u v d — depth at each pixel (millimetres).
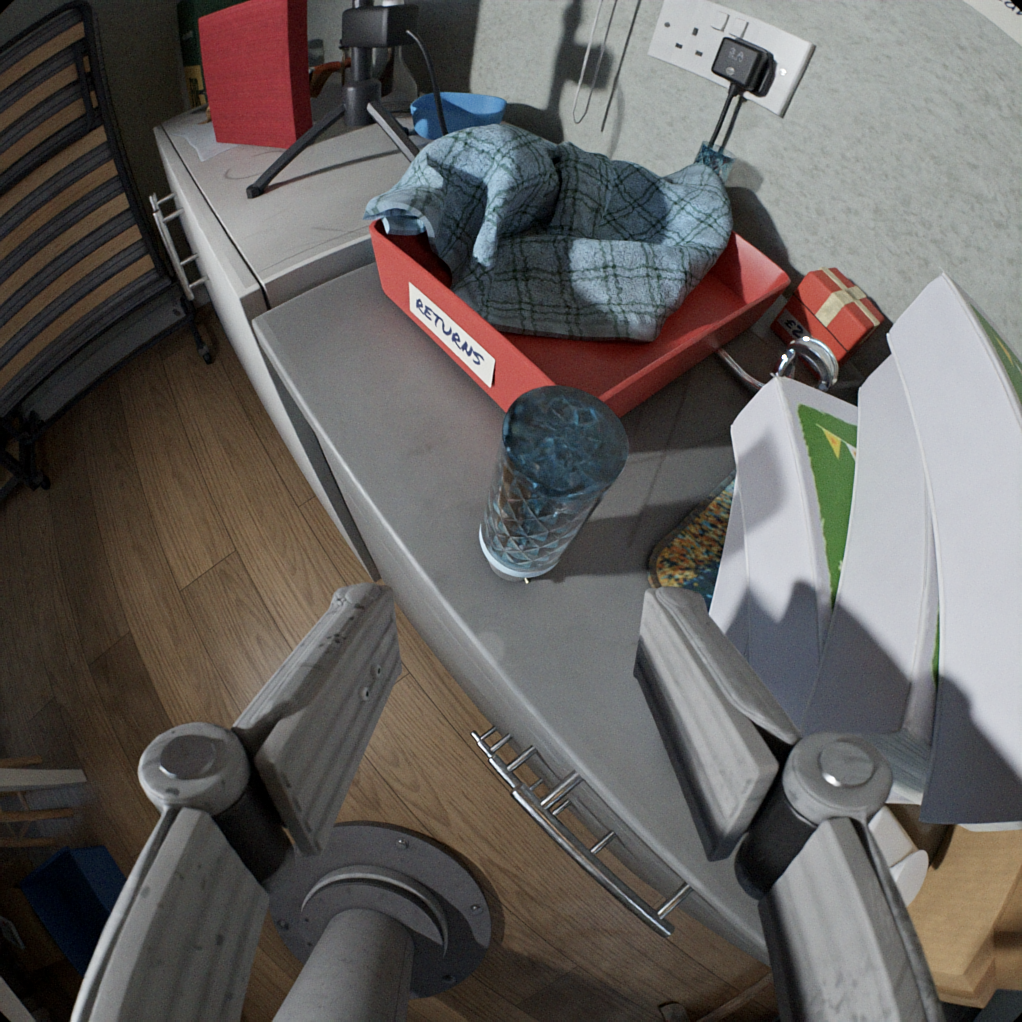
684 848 148
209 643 846
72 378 984
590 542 201
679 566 198
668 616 87
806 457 136
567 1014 570
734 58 186
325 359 223
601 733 167
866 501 121
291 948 545
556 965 643
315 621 913
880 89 132
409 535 190
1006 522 56
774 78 191
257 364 378
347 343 229
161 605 855
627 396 194
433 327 217
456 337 205
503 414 222
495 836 778
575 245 244
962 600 66
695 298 288
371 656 85
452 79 434
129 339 1095
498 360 190
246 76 258
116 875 503
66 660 728
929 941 79
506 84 390
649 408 238
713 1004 572
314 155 338
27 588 762
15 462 764
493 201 210
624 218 292
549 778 537
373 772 802
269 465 1044
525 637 180
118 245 643
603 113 343
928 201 169
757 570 150
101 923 415
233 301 280
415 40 188
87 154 397
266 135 333
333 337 230
